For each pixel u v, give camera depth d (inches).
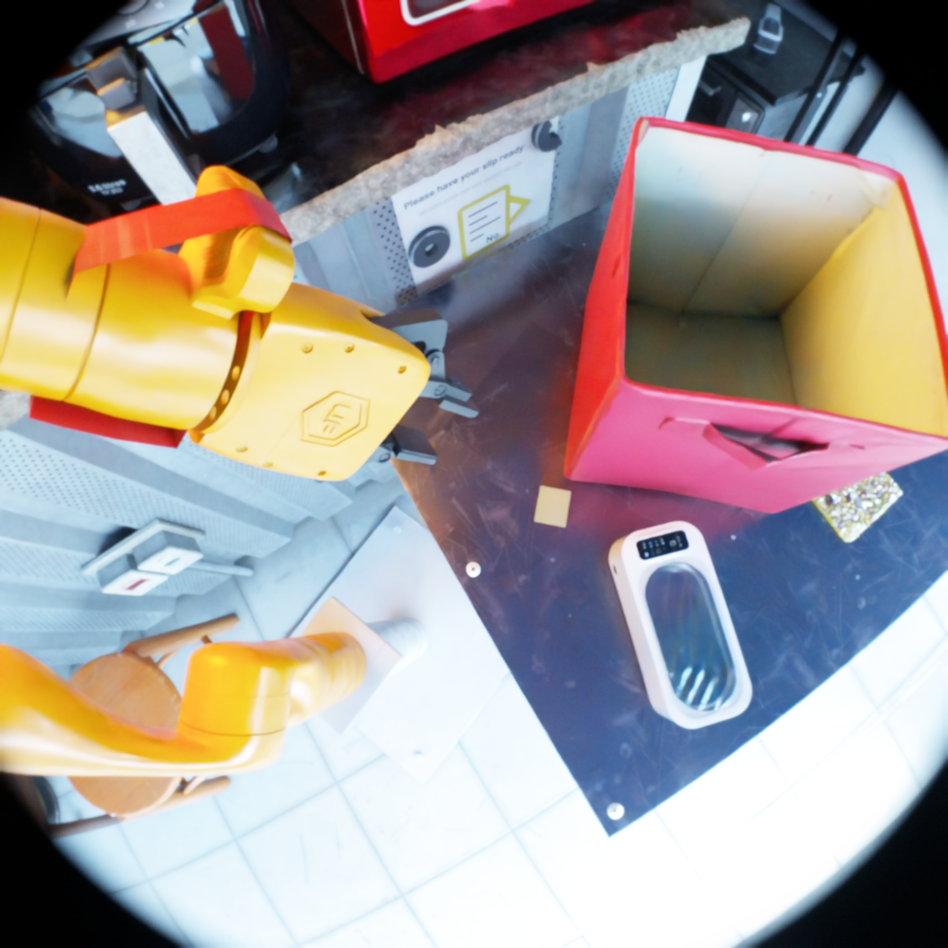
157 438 8.64
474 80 19.92
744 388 23.13
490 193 25.29
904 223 15.32
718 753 20.00
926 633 46.77
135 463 28.76
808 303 21.95
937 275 51.21
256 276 6.49
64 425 7.30
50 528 28.78
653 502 23.43
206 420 8.67
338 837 44.69
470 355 26.28
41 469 23.03
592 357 18.85
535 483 24.02
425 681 48.36
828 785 43.24
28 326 5.75
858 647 20.85
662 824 43.55
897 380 15.42
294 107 20.07
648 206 20.00
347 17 17.32
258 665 15.34
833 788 43.09
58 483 24.65
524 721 47.21
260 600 52.00
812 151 15.69
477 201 25.29
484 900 42.36
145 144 13.47
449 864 43.55
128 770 12.28
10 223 5.45
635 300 25.96
